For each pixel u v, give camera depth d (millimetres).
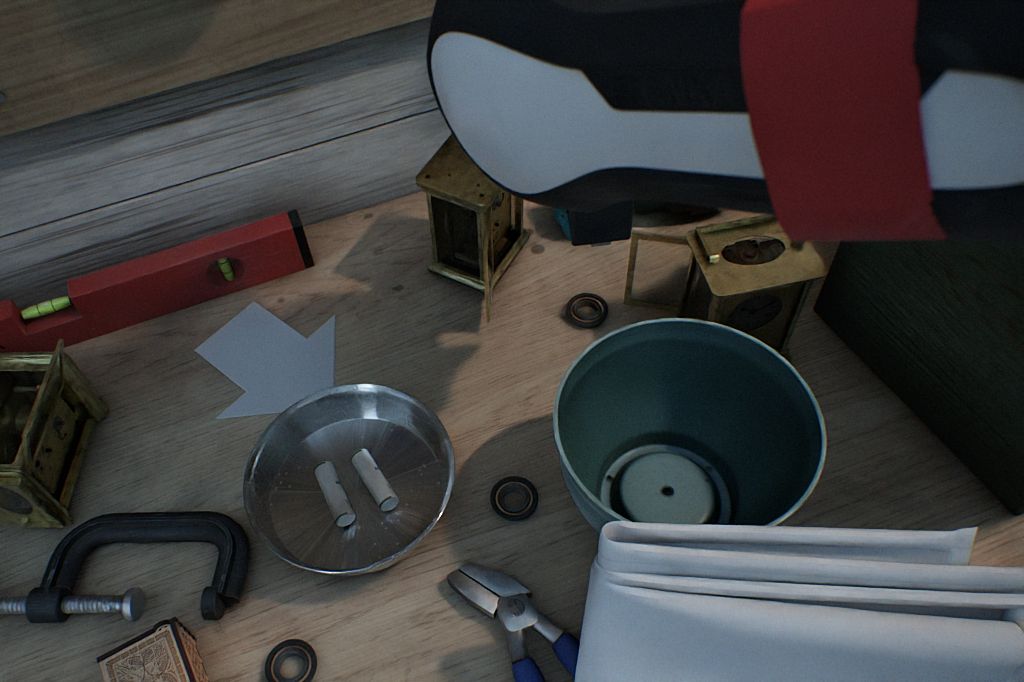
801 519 579
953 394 573
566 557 579
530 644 547
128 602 563
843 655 440
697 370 582
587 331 690
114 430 676
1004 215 169
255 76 665
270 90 678
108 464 658
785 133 187
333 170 758
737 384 571
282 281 753
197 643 568
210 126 685
